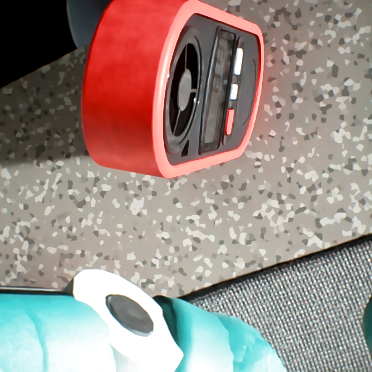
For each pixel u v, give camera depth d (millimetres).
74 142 334
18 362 81
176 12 202
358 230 307
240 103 287
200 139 241
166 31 198
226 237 320
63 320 89
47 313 88
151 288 331
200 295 324
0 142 342
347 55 302
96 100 201
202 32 226
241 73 276
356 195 306
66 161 335
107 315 97
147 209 328
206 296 324
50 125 336
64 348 86
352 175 305
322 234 310
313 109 307
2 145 342
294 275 314
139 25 200
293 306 315
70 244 338
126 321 97
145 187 327
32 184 340
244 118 298
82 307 94
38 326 86
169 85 201
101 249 335
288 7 306
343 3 300
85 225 336
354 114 303
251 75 297
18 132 340
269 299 317
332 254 309
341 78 303
